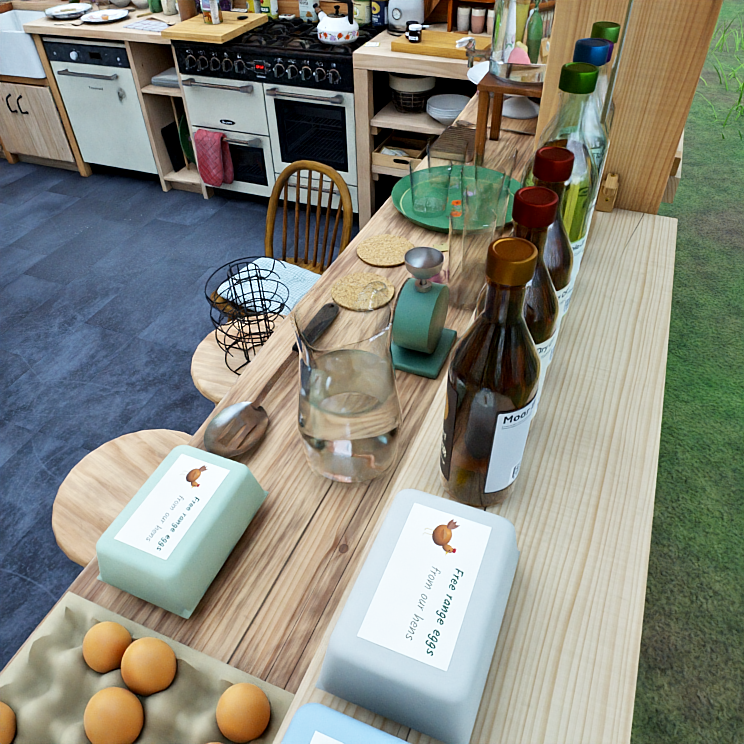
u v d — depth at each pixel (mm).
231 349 1457
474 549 431
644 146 860
